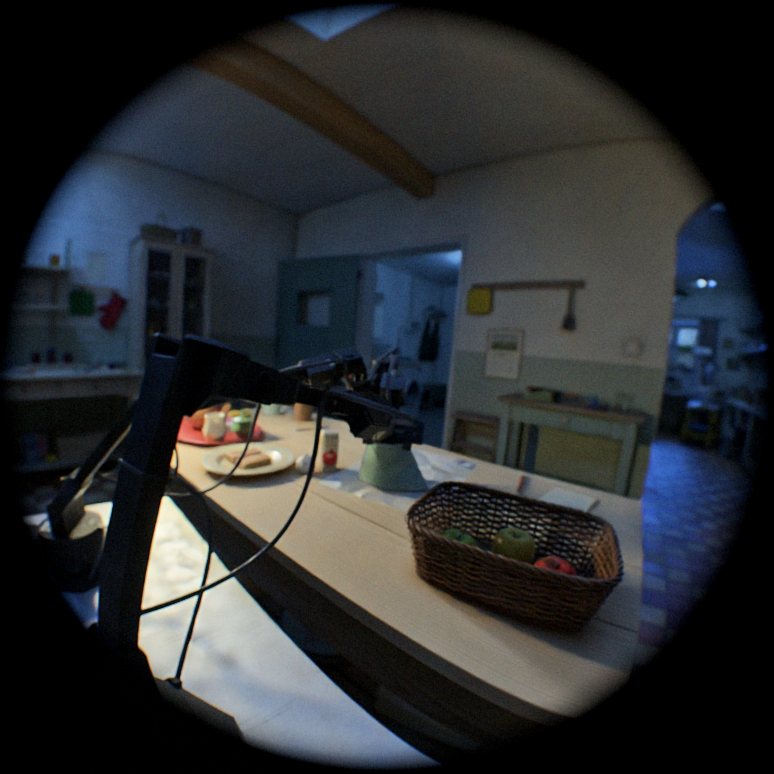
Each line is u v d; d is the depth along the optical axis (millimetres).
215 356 250
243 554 646
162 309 2713
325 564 500
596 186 1974
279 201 3438
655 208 1778
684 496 2690
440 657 347
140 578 227
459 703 355
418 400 5340
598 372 2056
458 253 4272
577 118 1737
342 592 442
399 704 741
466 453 2652
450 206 2625
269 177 2886
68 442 2053
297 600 541
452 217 2620
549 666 328
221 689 354
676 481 3078
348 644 469
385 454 785
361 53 1439
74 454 2090
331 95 1762
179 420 248
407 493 778
